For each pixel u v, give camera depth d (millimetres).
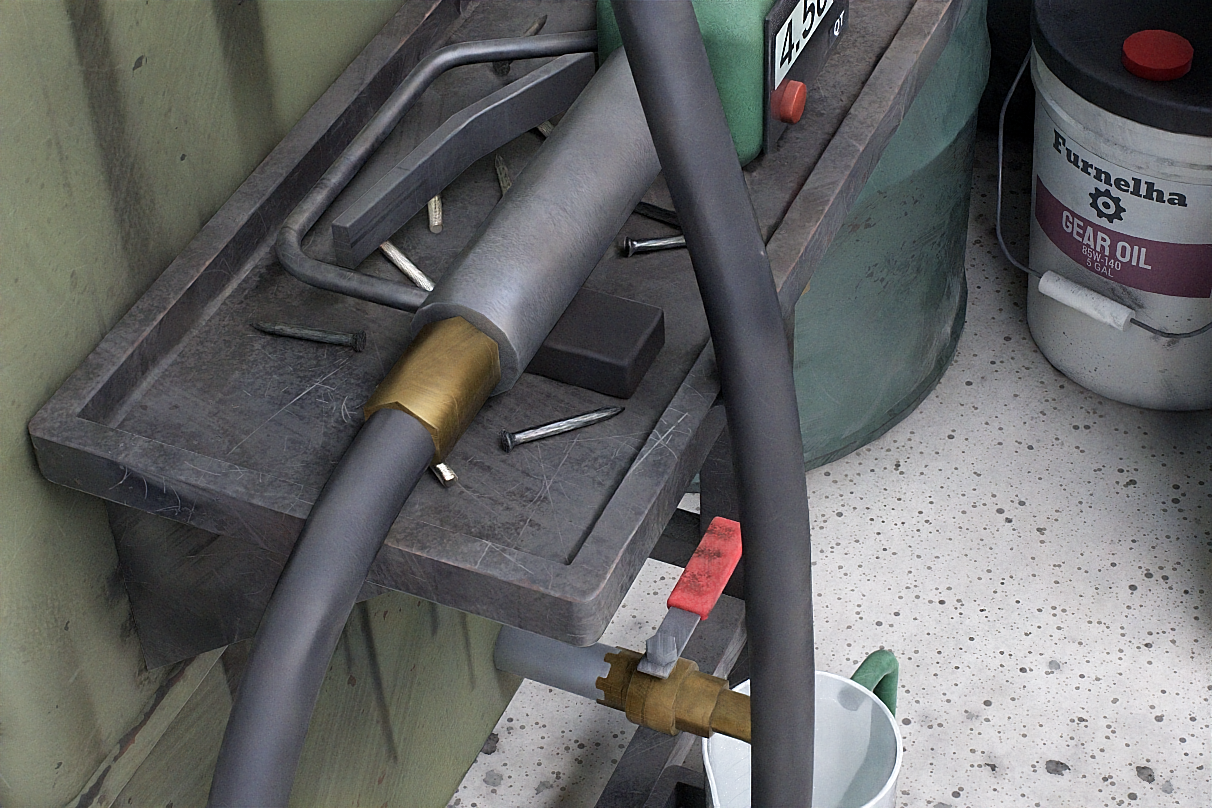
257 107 780
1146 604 1975
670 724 1103
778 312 681
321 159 807
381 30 848
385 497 640
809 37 806
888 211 1960
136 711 809
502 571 645
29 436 701
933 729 1883
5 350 678
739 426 695
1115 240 2029
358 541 633
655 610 1990
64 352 708
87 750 784
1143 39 1958
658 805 1459
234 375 734
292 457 705
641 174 740
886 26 867
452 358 669
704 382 700
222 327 752
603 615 648
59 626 746
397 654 1020
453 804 1844
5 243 664
